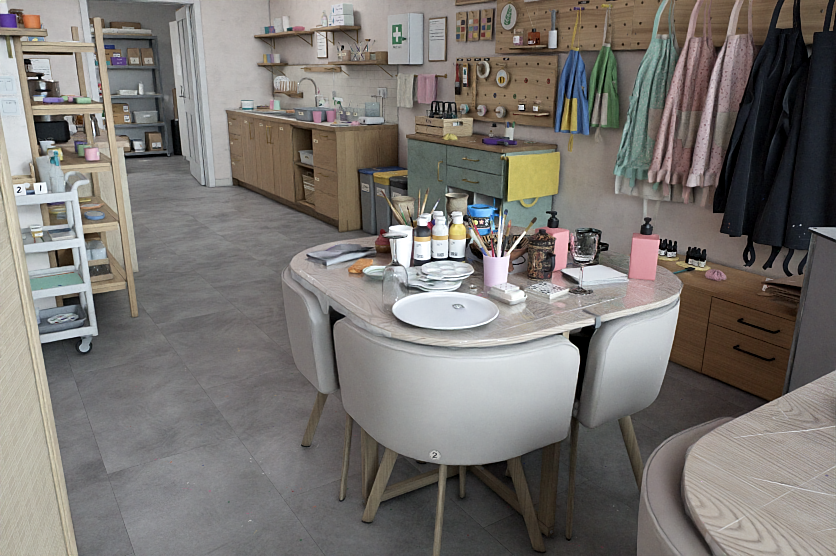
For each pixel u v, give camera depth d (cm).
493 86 460.7
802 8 284.3
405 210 230.1
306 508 213.1
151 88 1074.9
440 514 176.9
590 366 178.5
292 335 211.9
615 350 175.4
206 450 245.3
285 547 195.6
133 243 455.2
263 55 780.4
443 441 163.0
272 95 806.7
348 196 571.1
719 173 321.6
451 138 450.4
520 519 208.2
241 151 760.1
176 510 211.9
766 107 297.7
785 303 263.9
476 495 219.9
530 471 233.1
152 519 207.6
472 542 198.0
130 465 235.9
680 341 315.1
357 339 169.8
